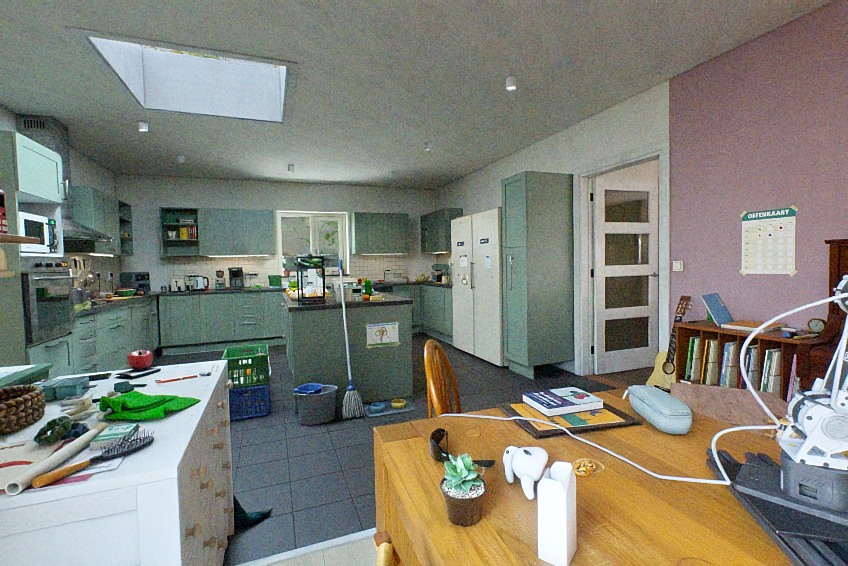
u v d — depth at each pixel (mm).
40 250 2838
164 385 1431
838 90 2244
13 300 2569
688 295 3093
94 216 4306
